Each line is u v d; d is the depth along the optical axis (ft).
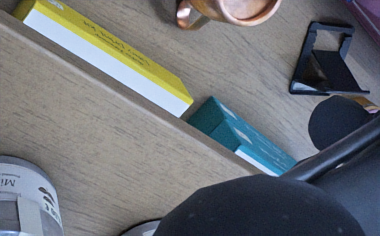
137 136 0.989
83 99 0.914
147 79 1.663
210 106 1.935
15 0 1.580
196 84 1.919
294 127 2.163
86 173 1.016
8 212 0.813
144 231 1.105
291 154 2.258
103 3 1.651
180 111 1.769
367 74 2.081
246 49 1.874
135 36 1.747
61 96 0.900
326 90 1.779
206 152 1.053
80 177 1.019
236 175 1.113
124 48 1.679
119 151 1.001
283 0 1.781
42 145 0.953
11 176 0.889
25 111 0.902
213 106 1.922
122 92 0.940
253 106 2.042
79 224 1.097
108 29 1.710
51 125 0.931
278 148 2.173
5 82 0.860
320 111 0.338
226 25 1.796
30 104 0.896
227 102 2.001
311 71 2.002
